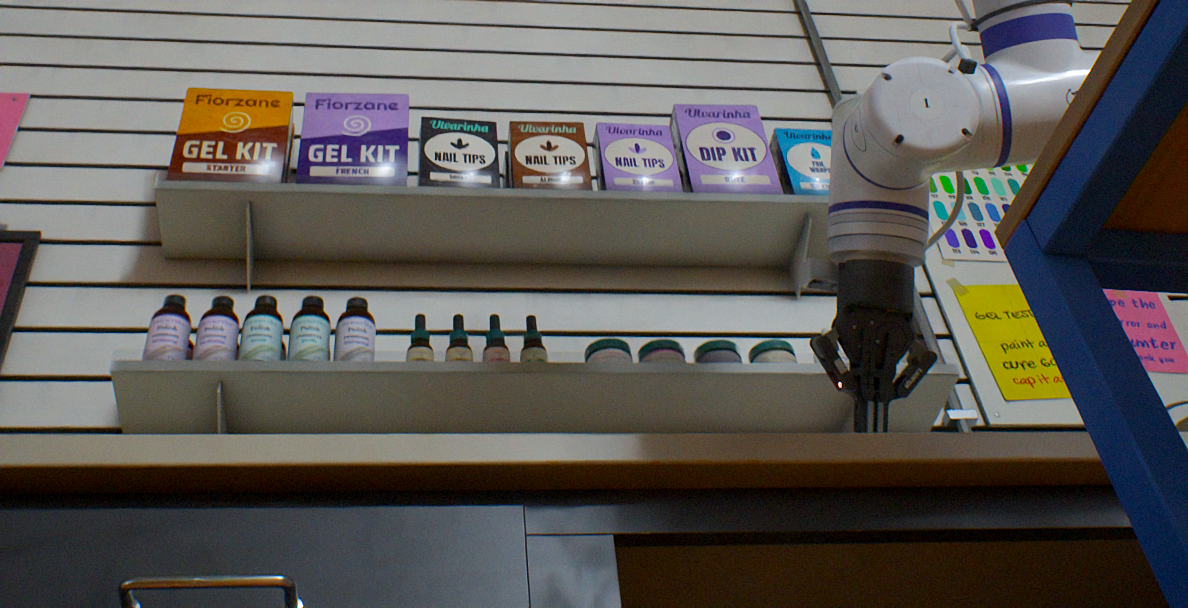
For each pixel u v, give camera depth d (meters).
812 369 1.495
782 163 1.803
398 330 1.652
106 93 1.943
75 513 0.787
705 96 2.095
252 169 1.668
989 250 1.867
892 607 1.017
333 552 0.785
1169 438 0.624
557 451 0.846
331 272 1.714
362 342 1.471
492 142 1.763
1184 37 0.611
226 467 0.813
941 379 1.519
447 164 1.713
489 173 1.713
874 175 1.190
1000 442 0.891
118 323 1.610
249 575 0.730
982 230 1.899
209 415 1.457
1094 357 0.658
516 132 1.782
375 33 2.132
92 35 2.048
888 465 0.872
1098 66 0.673
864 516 0.868
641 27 2.226
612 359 1.488
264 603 0.755
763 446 0.867
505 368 1.448
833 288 1.313
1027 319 1.769
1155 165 0.713
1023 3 1.154
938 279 1.812
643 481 0.862
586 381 1.468
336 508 0.809
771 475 0.869
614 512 0.850
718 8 2.301
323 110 1.774
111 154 1.843
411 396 1.462
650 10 2.270
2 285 1.631
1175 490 0.599
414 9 2.196
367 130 1.750
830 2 2.352
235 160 1.677
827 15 2.340
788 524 0.857
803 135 1.843
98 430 1.502
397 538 0.797
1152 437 0.622
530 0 2.256
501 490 0.854
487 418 1.503
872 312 1.218
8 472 0.799
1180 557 0.578
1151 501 0.601
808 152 1.814
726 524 0.852
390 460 0.827
